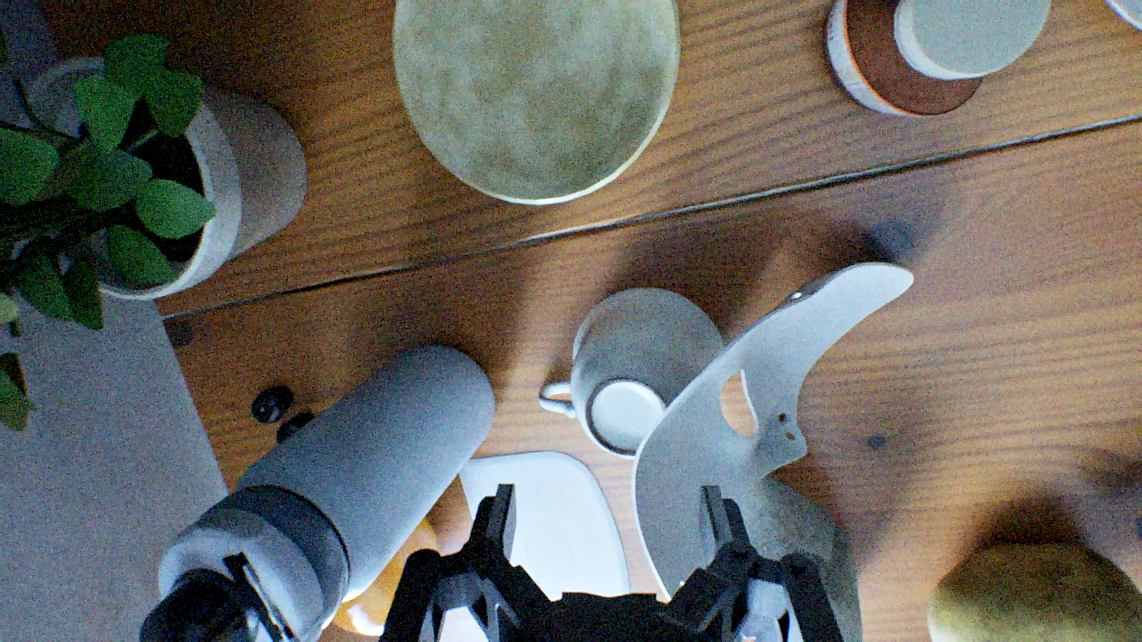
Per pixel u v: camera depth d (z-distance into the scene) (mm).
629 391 339
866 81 255
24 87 441
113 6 426
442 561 248
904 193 351
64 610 414
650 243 389
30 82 445
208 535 250
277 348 470
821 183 363
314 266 444
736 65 352
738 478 362
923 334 368
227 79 422
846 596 346
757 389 360
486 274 418
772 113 355
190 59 424
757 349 351
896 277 336
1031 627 336
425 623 218
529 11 362
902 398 381
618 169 322
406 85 337
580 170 346
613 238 393
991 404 370
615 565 454
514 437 446
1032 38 178
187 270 345
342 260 438
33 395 417
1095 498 372
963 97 241
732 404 405
